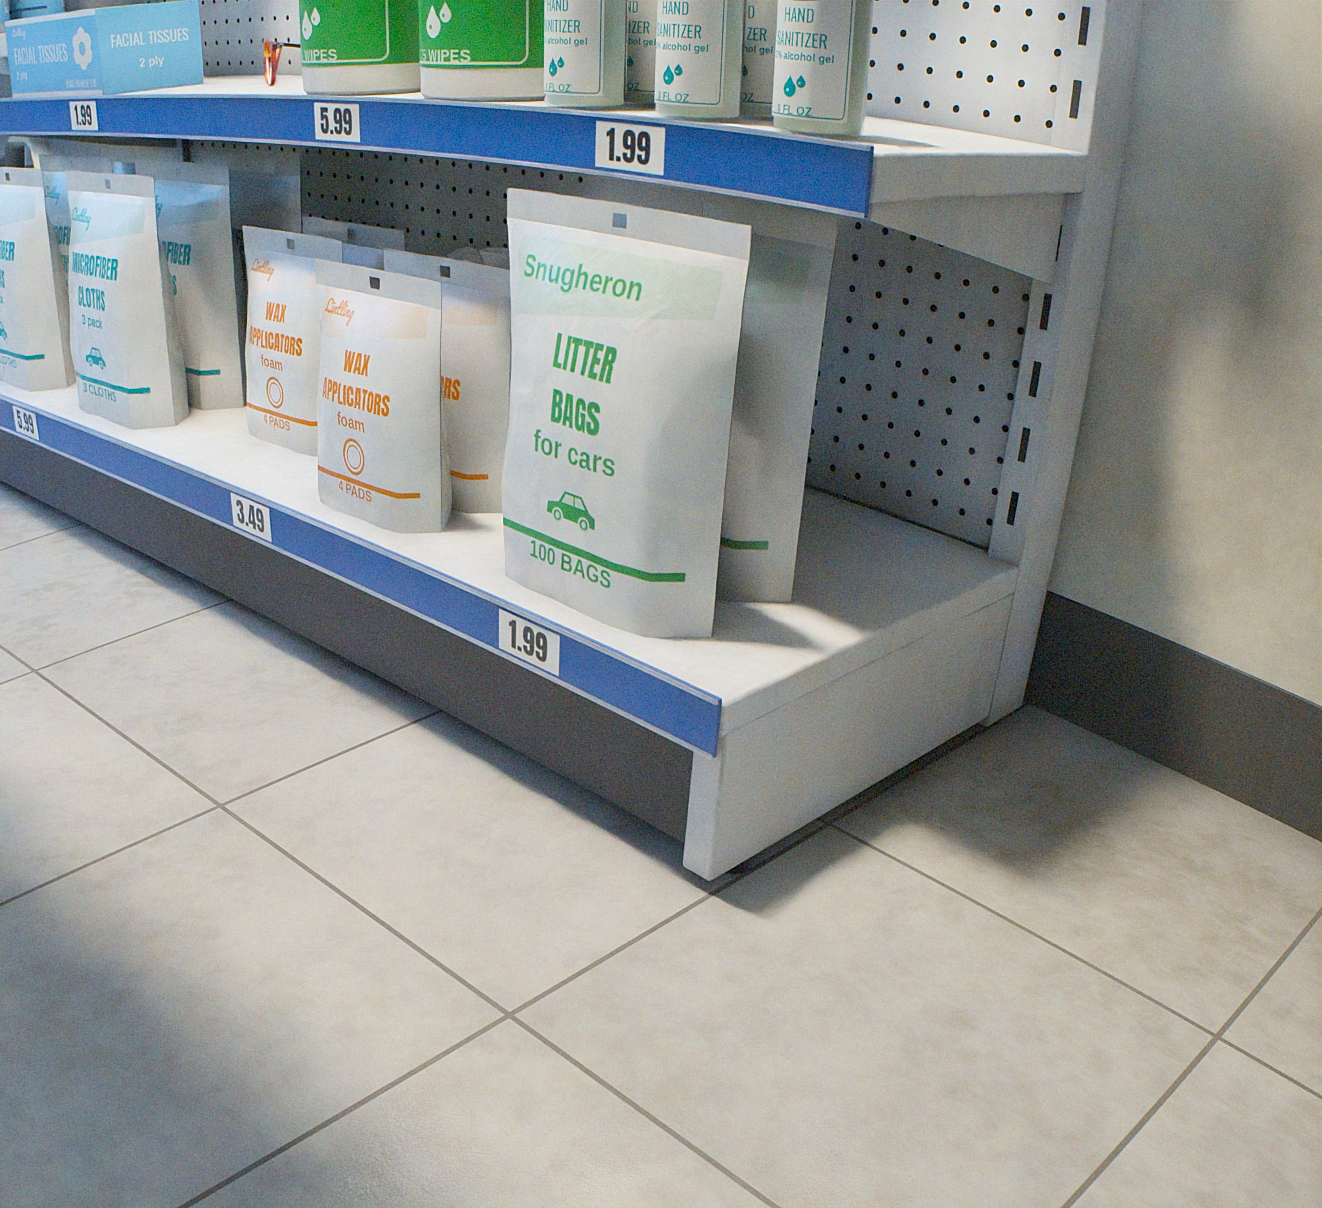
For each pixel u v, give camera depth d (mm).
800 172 677
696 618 850
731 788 834
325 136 945
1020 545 957
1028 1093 730
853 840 926
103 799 979
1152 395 888
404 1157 702
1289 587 872
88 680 1130
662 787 895
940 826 940
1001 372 912
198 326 1238
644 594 842
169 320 1195
